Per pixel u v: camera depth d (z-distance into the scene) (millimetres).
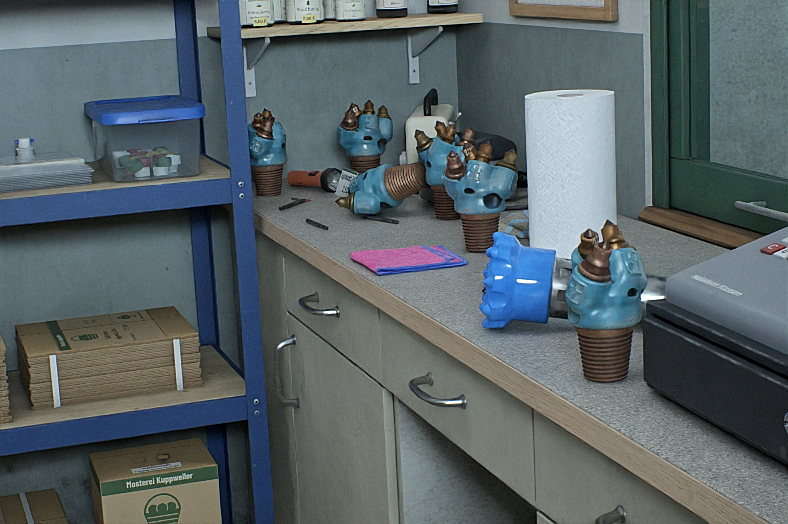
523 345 1891
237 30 2850
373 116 3200
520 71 3164
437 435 2429
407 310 2148
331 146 3444
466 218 2462
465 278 2289
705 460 1446
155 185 2856
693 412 1593
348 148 3217
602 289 1666
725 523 1357
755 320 1463
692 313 1584
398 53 3456
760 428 1415
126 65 3259
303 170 3432
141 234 3336
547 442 1795
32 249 3264
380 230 2715
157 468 3040
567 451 1742
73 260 3297
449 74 3506
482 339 1930
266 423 3011
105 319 3208
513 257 1929
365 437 2526
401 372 2301
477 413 2008
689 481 1412
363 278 2336
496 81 3293
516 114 3209
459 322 2023
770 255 1601
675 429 1541
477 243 2467
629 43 2694
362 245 2585
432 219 2799
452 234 2644
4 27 3162
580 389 1694
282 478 3147
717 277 1589
